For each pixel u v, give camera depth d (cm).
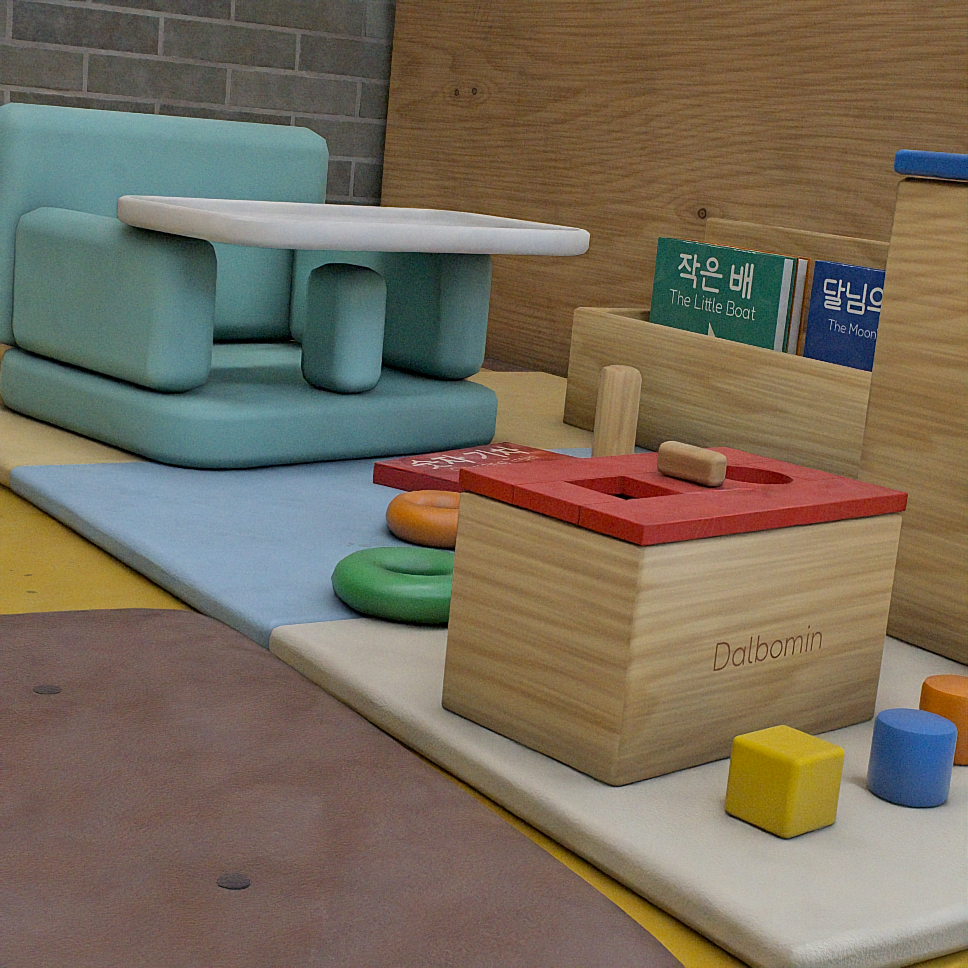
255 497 121.9
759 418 143.2
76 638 80.0
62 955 50.8
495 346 224.0
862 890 65.6
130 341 130.2
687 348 150.3
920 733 73.9
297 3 237.0
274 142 159.1
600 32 204.0
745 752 70.7
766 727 79.8
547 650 75.9
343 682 85.9
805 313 159.4
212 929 53.2
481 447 139.9
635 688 73.0
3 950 50.8
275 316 162.9
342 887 56.9
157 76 228.3
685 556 73.4
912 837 71.2
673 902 65.6
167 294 127.5
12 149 141.8
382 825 62.2
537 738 76.7
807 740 71.4
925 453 98.3
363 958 52.2
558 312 212.6
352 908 55.4
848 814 73.1
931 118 163.7
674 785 74.5
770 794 69.9
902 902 64.8
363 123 246.6
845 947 61.5
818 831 70.9
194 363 129.7
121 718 70.6
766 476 86.2
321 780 65.9
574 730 75.0
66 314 136.4
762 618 77.8
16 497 124.1
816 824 70.6
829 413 136.7
